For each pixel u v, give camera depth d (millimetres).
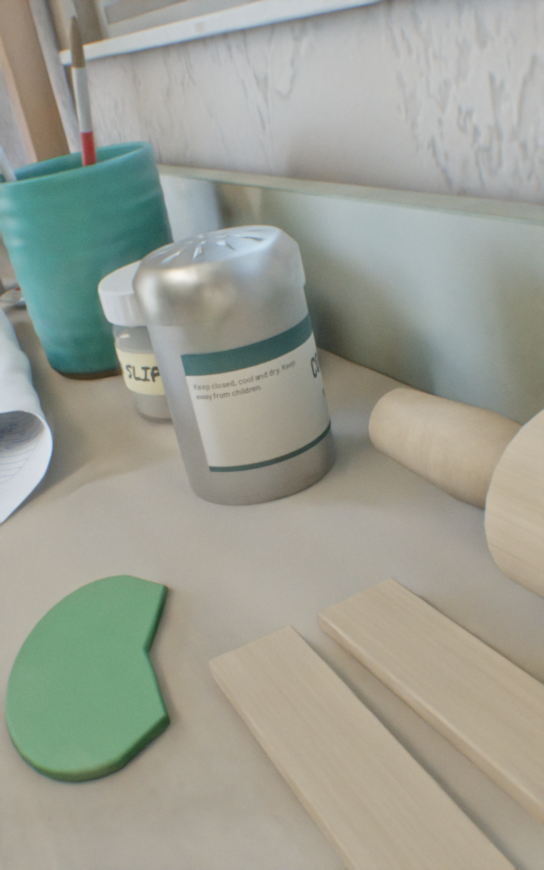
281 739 258
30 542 411
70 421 536
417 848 217
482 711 252
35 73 934
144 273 378
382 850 218
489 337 404
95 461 477
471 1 402
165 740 278
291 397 386
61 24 921
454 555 333
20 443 516
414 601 302
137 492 433
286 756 252
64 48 939
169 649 318
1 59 939
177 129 747
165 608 341
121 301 476
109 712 287
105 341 578
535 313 371
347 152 533
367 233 464
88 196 543
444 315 428
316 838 234
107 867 239
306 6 489
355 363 524
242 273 362
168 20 765
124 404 542
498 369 406
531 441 274
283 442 390
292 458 394
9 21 912
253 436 386
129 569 372
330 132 541
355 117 513
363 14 474
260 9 532
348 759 246
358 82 498
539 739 239
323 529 368
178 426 403
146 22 808
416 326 453
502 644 285
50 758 274
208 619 329
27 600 367
